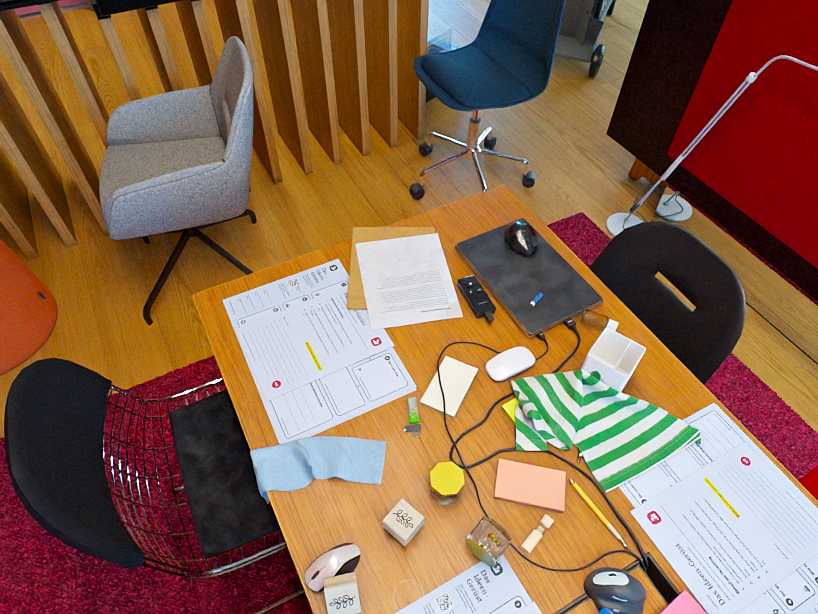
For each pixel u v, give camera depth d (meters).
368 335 1.291
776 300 2.216
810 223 1.879
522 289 1.358
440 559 0.993
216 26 3.803
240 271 2.423
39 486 0.941
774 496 1.068
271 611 1.598
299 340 1.280
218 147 2.142
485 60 2.445
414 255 1.447
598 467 1.099
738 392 2.062
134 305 2.301
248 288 1.377
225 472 1.382
